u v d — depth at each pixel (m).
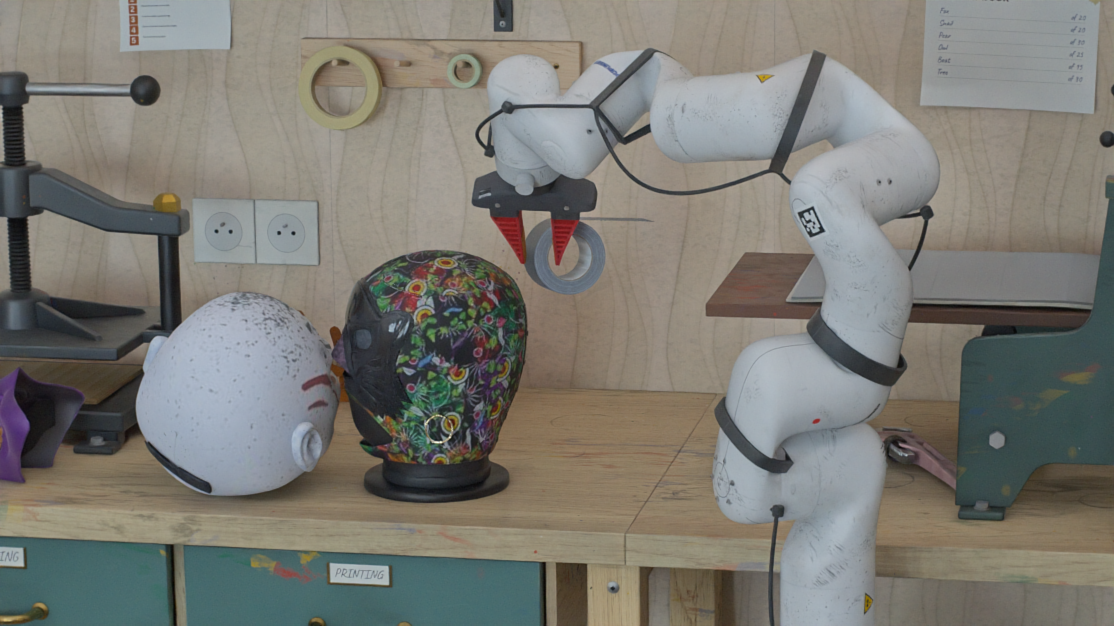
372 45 3.964
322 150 4.024
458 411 3.480
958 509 3.443
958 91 3.848
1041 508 3.443
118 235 4.101
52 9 4.054
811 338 3.043
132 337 3.772
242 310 3.437
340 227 4.040
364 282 3.493
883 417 3.851
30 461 3.655
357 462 3.666
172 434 3.446
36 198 3.800
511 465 3.646
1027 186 3.861
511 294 3.498
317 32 3.993
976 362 3.387
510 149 3.284
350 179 4.025
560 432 3.795
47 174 3.794
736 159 3.070
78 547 3.524
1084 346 3.361
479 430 3.505
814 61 3.064
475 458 3.517
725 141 3.047
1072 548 3.291
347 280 4.053
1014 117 3.847
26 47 4.072
